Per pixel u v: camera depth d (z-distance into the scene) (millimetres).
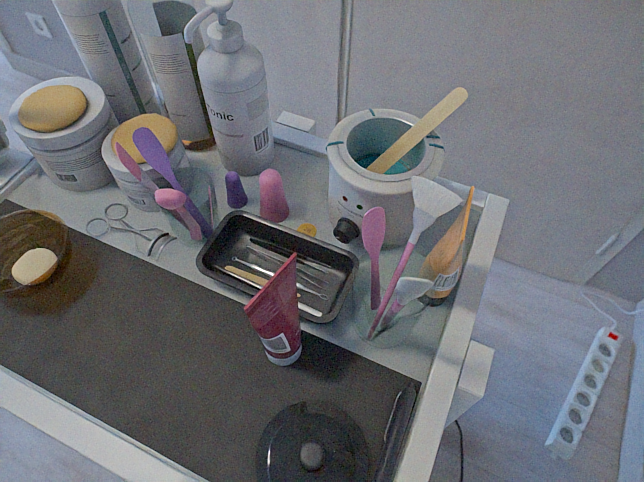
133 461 375
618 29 804
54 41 1698
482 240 498
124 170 468
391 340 442
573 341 1299
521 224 1282
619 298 1375
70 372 422
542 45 880
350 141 455
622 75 861
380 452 385
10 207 529
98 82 532
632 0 762
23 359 429
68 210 529
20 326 447
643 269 1252
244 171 548
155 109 596
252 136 505
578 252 1274
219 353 433
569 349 1286
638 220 1123
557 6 816
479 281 470
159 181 488
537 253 1348
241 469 377
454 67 993
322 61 1169
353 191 423
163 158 459
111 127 518
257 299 313
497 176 1182
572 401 1170
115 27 487
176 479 368
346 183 416
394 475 377
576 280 1391
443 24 929
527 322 1331
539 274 1421
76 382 417
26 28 1715
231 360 429
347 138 439
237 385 416
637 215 1113
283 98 1339
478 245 494
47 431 388
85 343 438
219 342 439
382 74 1085
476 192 536
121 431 393
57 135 470
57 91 494
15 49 1870
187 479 368
